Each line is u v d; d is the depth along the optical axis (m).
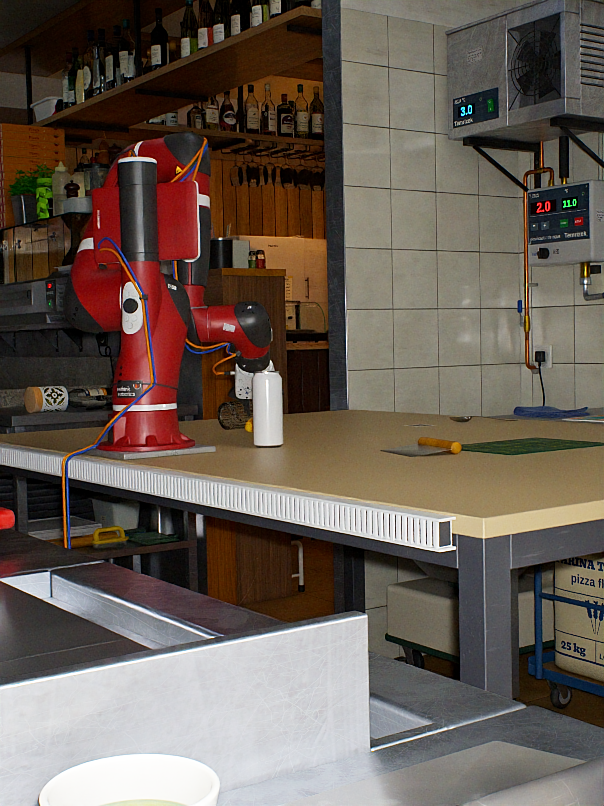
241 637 0.583
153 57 5.013
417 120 3.952
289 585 5.032
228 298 4.806
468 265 4.110
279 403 2.505
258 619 0.928
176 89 5.131
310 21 4.079
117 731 0.544
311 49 4.475
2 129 5.707
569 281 4.057
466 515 1.508
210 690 0.572
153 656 0.554
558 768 0.575
